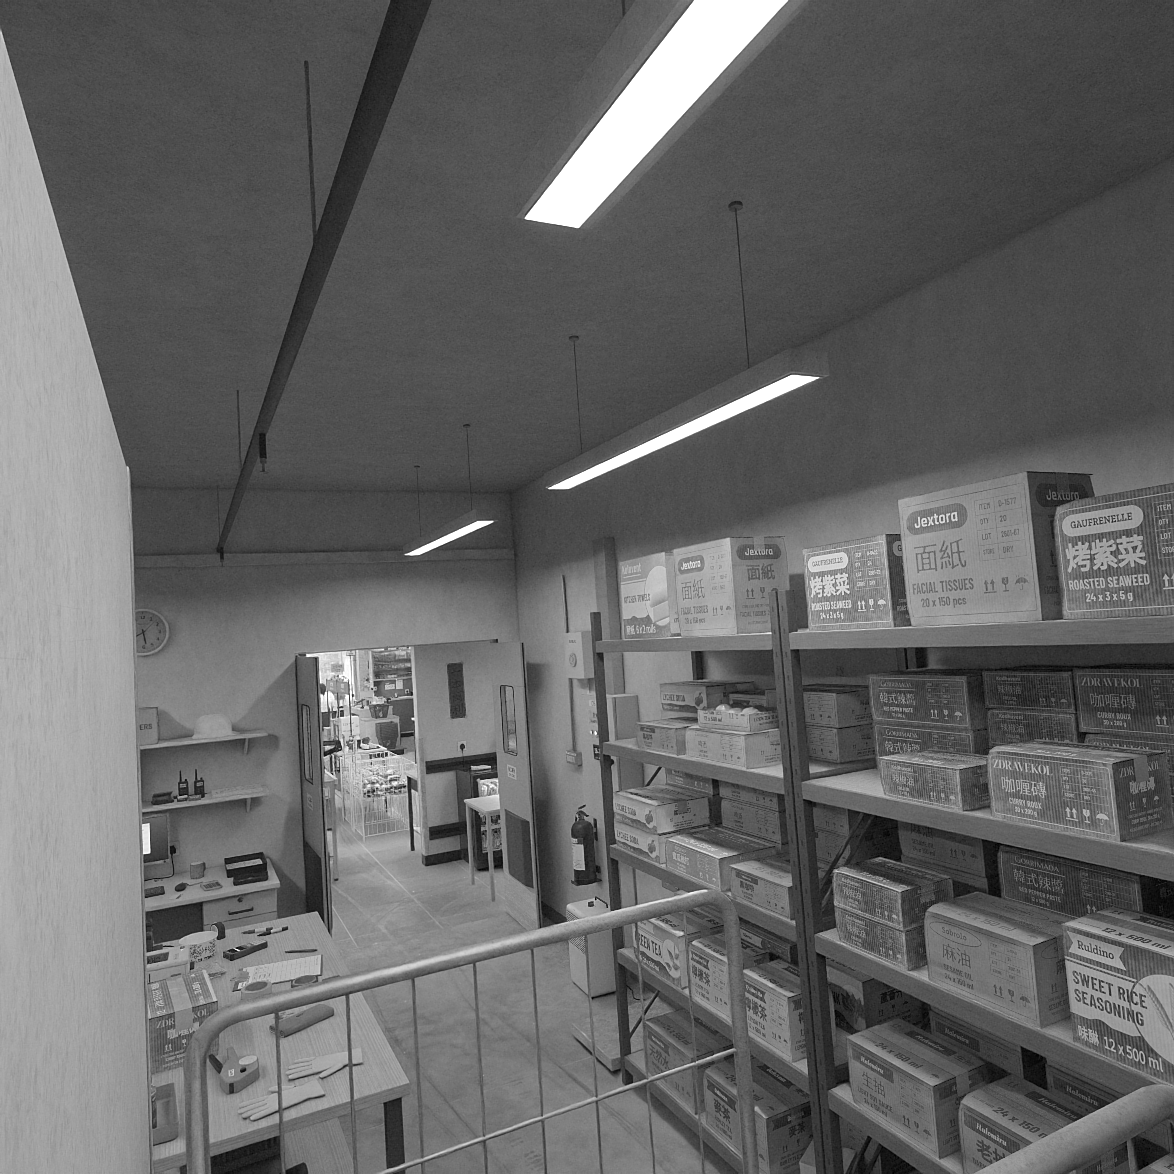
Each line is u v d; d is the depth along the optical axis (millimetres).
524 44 1604
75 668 474
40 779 346
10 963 276
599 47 1627
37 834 335
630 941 5026
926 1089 2272
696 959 3282
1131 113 1975
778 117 1894
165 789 5337
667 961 3484
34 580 349
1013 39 1686
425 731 7945
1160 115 1991
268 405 2358
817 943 2624
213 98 1698
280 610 5741
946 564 2195
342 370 3415
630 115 953
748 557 3078
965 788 2146
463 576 6344
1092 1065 1832
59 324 459
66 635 441
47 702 371
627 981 4971
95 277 2446
